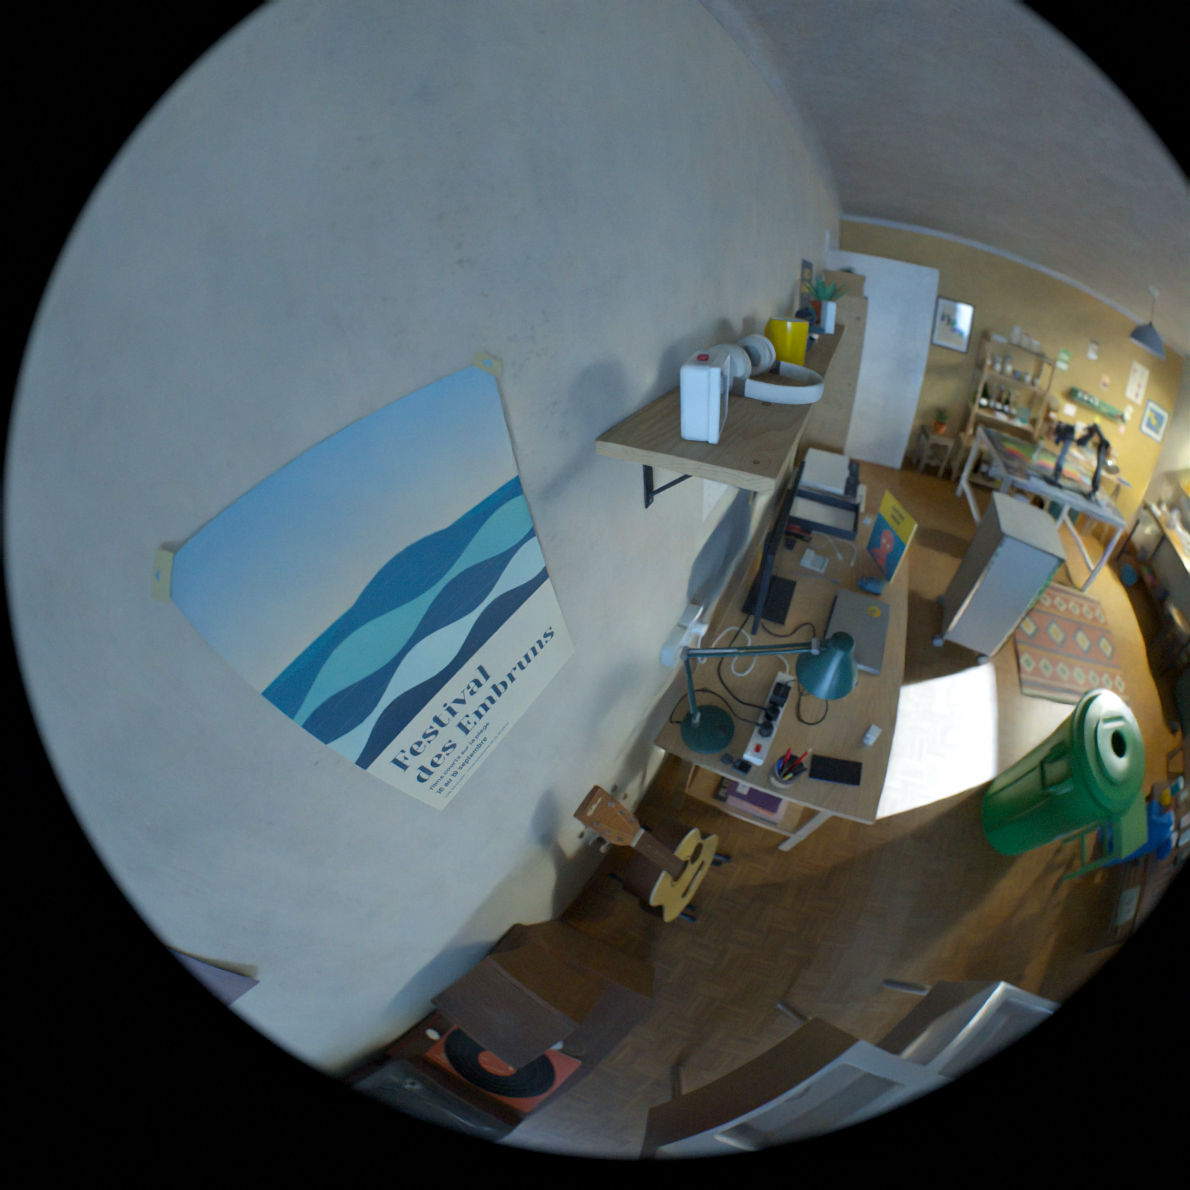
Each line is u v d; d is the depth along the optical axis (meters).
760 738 0.893
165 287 0.062
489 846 0.457
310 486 0.190
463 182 0.202
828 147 1.137
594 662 0.622
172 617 0.106
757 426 0.471
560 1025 0.243
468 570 0.337
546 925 0.723
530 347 0.330
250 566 0.158
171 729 0.090
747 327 0.876
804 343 0.690
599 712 0.698
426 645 0.307
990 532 1.516
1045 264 1.706
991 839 0.842
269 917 0.102
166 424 0.092
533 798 0.550
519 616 0.420
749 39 0.405
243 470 0.146
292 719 0.188
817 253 1.706
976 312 2.524
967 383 2.955
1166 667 0.843
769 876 1.055
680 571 0.889
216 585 0.136
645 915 0.966
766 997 0.598
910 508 2.944
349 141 0.114
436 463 0.278
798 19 0.285
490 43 0.132
